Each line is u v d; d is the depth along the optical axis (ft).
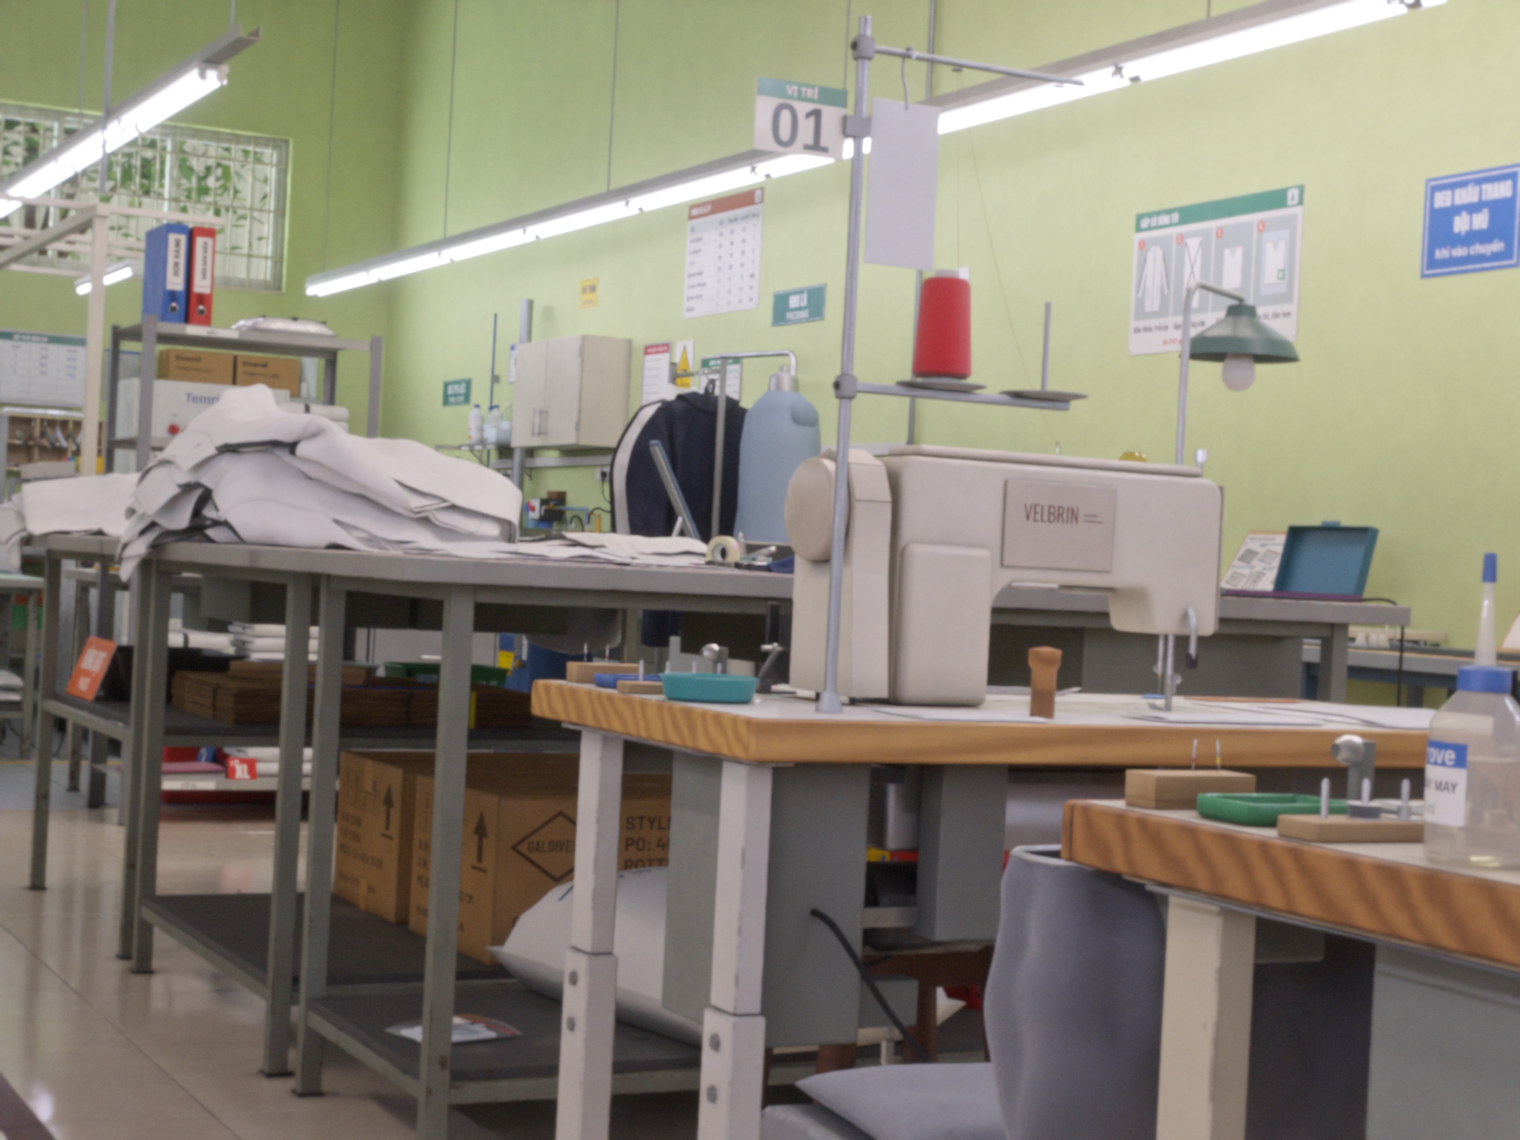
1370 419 23.958
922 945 8.281
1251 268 25.713
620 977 12.176
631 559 11.855
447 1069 10.918
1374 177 24.065
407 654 25.172
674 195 33.174
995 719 7.712
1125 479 8.778
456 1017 11.763
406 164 51.115
